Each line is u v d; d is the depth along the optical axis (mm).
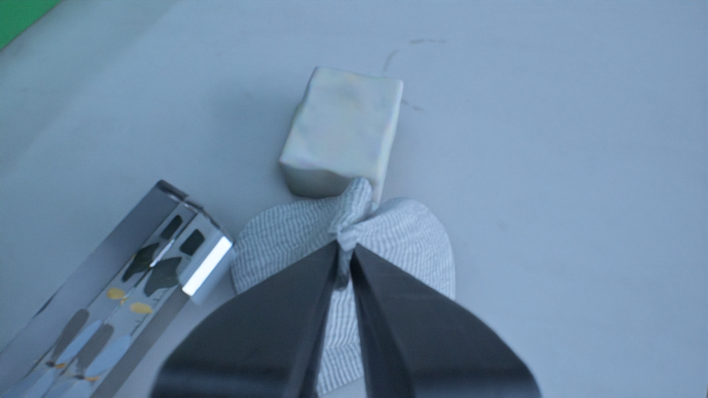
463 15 299
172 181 235
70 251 216
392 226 139
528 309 199
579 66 274
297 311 75
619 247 213
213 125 254
